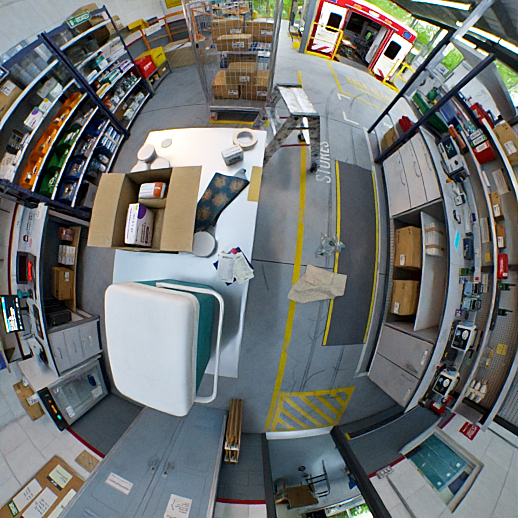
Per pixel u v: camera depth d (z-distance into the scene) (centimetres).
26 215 61.6
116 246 56.2
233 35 62.7
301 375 148.6
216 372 43.4
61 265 130.3
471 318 54.2
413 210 115.0
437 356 62.5
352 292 154.8
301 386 147.5
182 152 72.4
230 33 65.1
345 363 149.5
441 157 74.6
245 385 147.5
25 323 52.3
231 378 148.0
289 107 88.9
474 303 47.6
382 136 155.9
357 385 146.9
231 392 146.6
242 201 70.6
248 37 61.9
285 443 139.1
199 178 54.7
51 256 112.1
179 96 173.0
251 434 138.7
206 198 69.8
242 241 69.4
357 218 160.3
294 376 148.6
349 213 160.6
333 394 146.2
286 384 147.8
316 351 150.7
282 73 178.6
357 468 46.8
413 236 119.7
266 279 155.7
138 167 67.3
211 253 68.9
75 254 134.8
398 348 107.6
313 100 173.4
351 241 158.5
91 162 140.2
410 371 81.6
